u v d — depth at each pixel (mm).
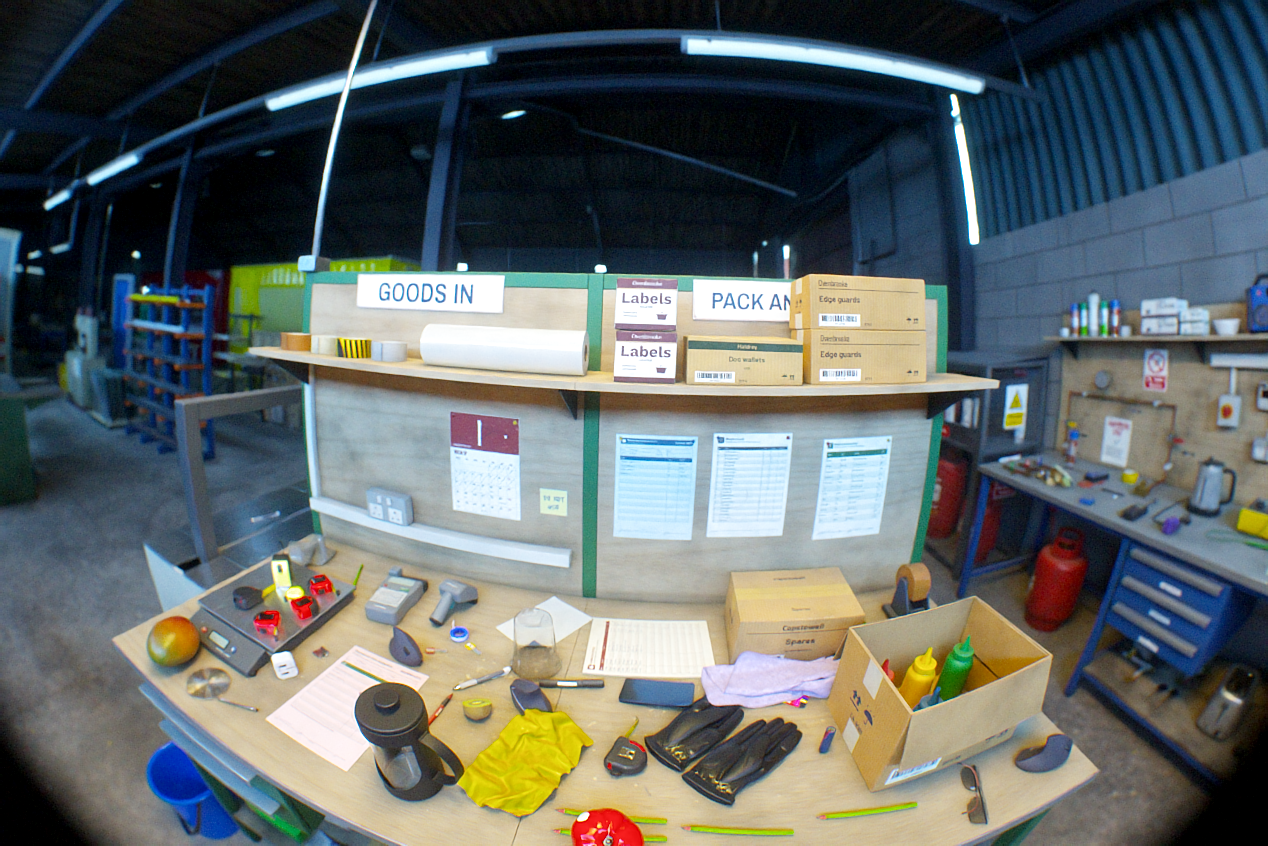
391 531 1037
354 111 3518
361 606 799
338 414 1113
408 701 397
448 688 601
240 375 5156
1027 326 2207
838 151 6301
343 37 2770
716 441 1026
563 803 370
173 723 258
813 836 274
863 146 4993
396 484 1084
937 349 992
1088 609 1158
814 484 998
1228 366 678
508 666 703
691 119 8676
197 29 1867
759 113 8132
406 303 1112
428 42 2772
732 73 4468
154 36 1679
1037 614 1238
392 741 328
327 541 1065
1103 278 1532
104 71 1712
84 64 1435
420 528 1040
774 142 9001
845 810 308
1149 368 1161
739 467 1017
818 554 980
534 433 1063
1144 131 1226
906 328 832
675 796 390
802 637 708
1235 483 525
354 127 7285
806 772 407
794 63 3354
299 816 269
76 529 1074
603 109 8372
